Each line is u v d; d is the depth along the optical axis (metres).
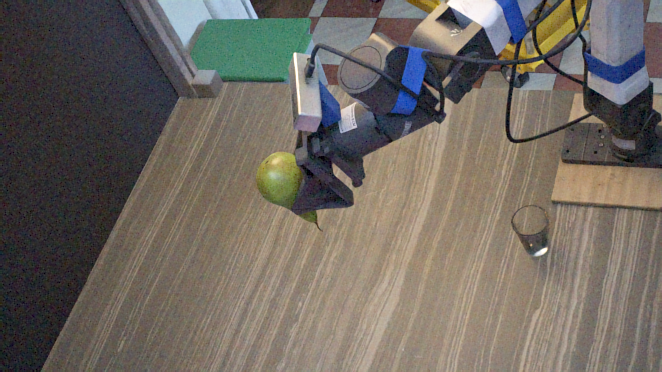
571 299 1.271
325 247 1.449
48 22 1.434
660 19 2.625
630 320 1.227
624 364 1.195
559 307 1.269
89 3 1.515
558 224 1.347
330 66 2.915
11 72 1.372
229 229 1.529
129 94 1.624
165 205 1.605
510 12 1.012
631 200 1.325
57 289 1.492
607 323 1.235
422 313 1.327
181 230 1.559
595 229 1.324
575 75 2.596
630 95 1.233
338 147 1.044
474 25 0.998
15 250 1.404
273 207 1.529
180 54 1.694
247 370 1.358
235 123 1.674
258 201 1.547
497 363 1.248
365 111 1.029
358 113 1.033
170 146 1.689
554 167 1.409
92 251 1.563
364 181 1.504
